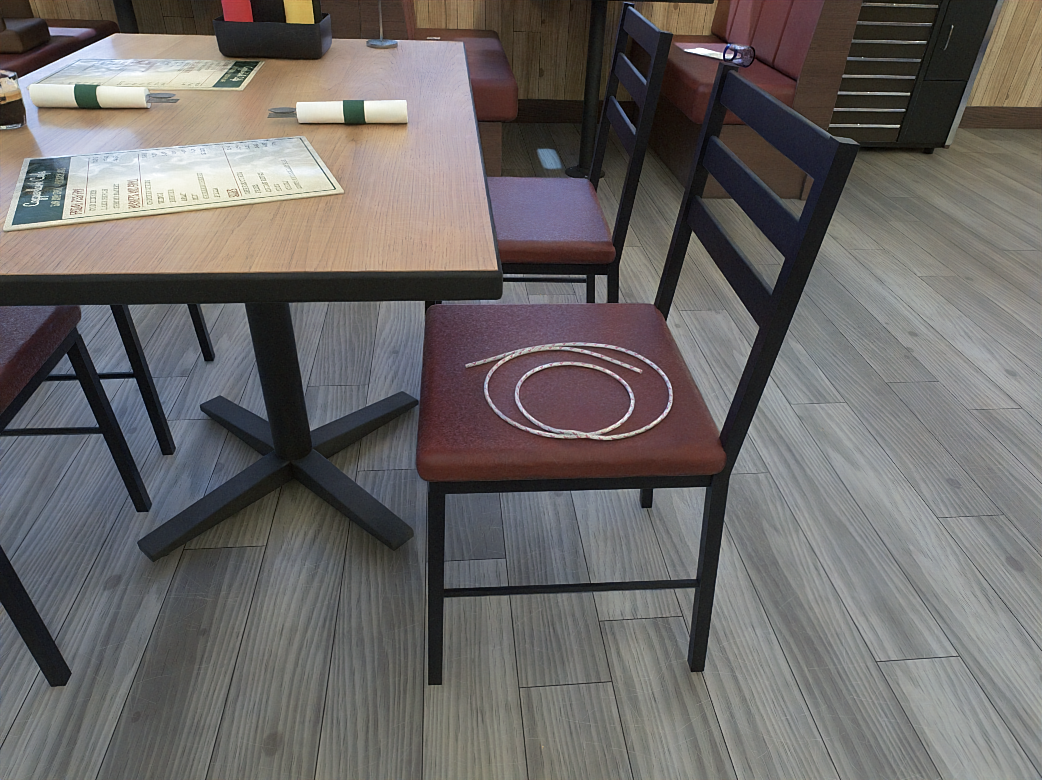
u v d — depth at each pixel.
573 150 3.528
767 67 3.070
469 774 1.036
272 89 1.214
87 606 1.247
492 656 1.196
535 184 1.707
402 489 1.516
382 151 0.959
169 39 1.539
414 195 0.829
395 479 1.541
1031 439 1.742
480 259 0.694
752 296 0.888
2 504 1.437
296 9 1.373
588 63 2.974
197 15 3.484
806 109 2.839
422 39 3.309
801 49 2.796
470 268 0.677
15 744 1.047
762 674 1.187
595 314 1.195
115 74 1.247
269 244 0.704
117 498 1.463
